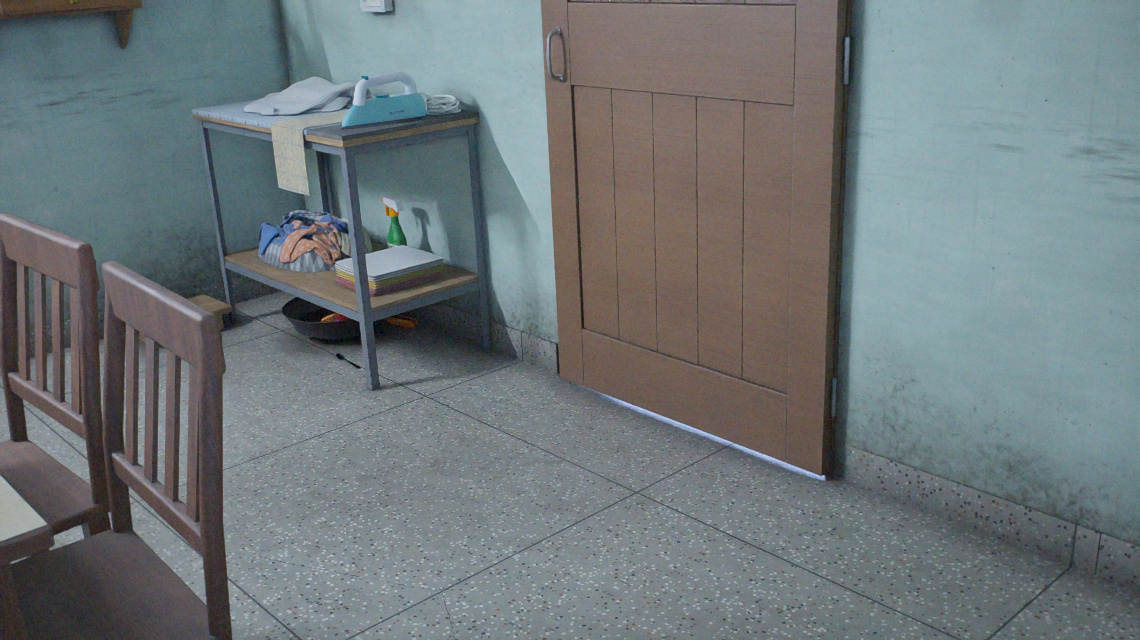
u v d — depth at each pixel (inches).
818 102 96.20
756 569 93.07
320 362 144.44
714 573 92.80
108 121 151.82
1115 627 83.22
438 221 148.41
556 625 86.89
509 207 136.01
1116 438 85.87
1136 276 81.56
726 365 113.20
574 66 118.10
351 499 108.29
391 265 138.71
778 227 103.52
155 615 60.41
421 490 109.37
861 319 100.94
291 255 148.66
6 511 46.87
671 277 115.86
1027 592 88.05
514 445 118.04
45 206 148.69
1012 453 92.98
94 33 148.10
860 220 98.27
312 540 101.16
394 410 128.43
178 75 157.02
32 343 151.12
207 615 58.16
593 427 121.38
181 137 159.26
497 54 130.04
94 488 72.81
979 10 85.23
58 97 146.76
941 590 88.88
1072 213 83.88
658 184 113.77
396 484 110.84
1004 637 82.72
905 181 93.90
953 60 87.87
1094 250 83.36
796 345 105.13
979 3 85.09
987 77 86.13
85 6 137.81
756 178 103.97
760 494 105.29
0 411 133.88
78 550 67.46
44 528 45.54
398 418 126.21
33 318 150.80
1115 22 78.07
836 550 95.28
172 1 154.20
